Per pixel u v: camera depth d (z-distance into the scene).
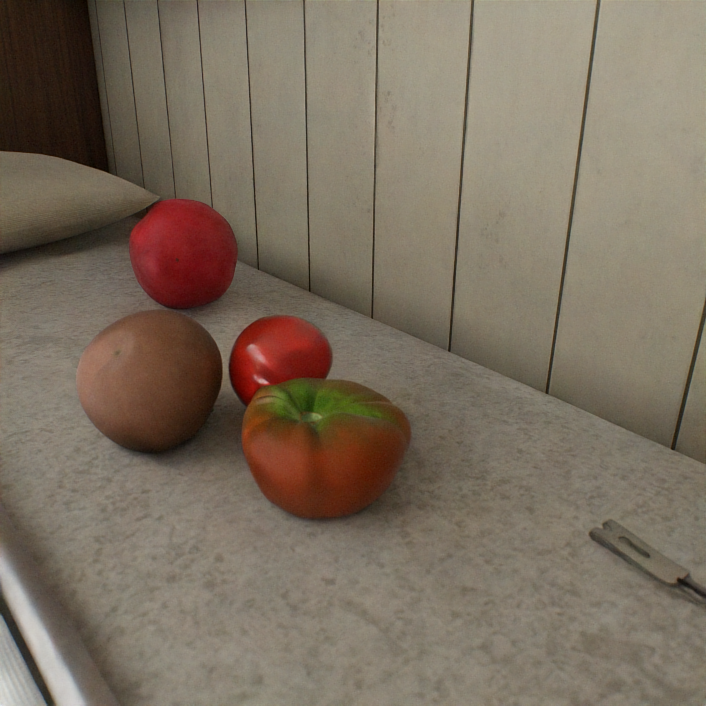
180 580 0.325
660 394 0.487
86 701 0.240
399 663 0.280
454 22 0.539
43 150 1.090
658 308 0.471
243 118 0.809
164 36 0.905
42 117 1.073
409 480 0.402
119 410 0.384
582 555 0.342
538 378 0.569
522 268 0.552
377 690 0.268
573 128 0.484
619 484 0.397
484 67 0.529
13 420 0.459
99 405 0.389
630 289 0.483
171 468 0.410
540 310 0.549
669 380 0.478
